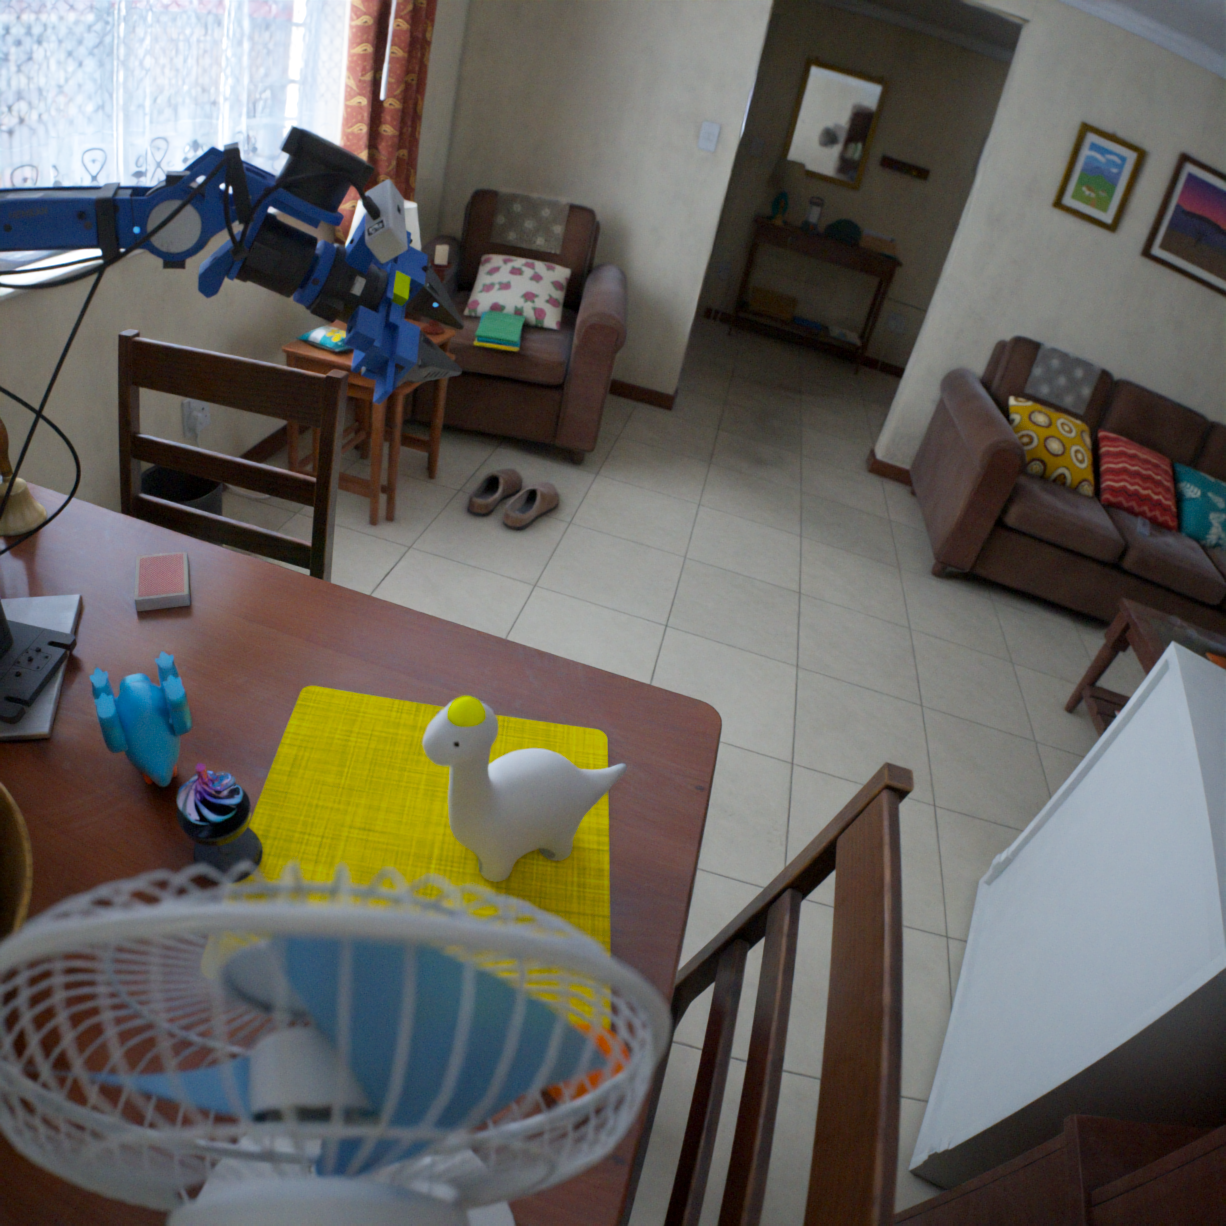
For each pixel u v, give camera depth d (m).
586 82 2.825
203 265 0.567
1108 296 2.700
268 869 0.601
